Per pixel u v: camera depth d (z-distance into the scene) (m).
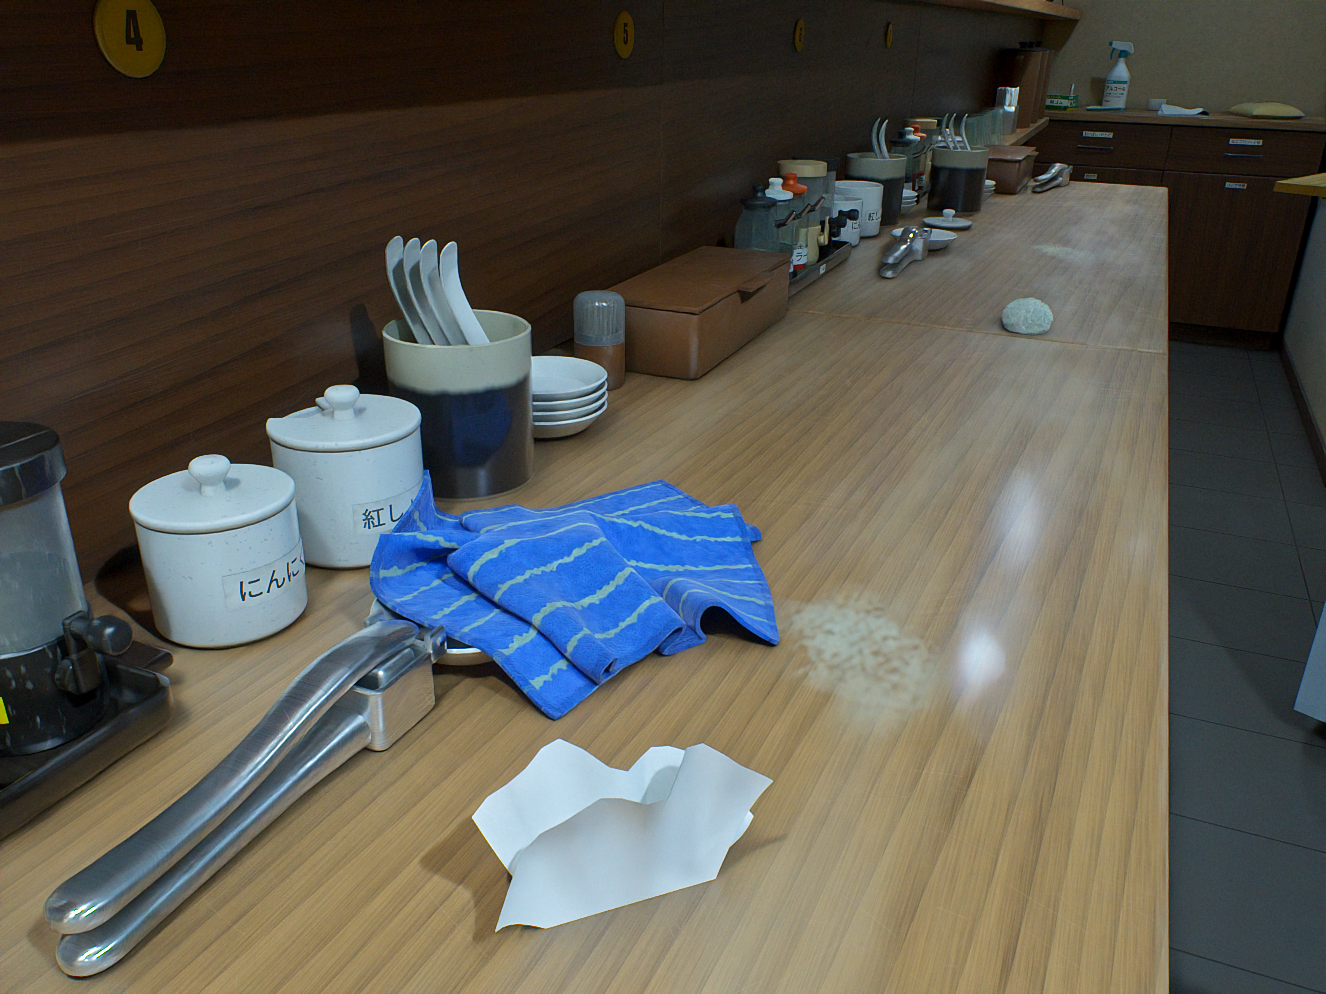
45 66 0.497
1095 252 1.489
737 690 0.488
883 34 1.948
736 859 0.389
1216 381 3.881
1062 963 0.348
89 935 0.336
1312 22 4.138
